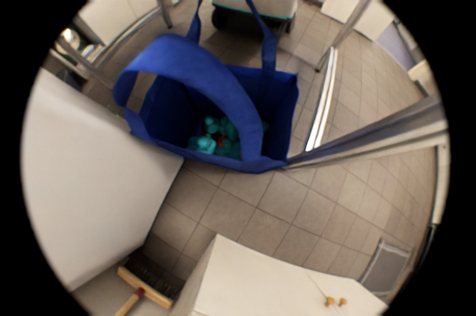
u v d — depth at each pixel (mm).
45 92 60
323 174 611
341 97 685
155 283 364
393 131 108
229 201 593
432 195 561
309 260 541
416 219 537
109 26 566
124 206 302
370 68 755
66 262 115
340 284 368
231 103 134
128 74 82
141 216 416
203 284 210
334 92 689
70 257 128
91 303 148
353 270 513
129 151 253
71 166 126
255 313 171
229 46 737
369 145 152
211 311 149
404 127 90
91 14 361
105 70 738
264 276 326
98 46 621
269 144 441
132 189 315
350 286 355
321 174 611
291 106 286
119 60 748
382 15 487
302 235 565
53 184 98
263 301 214
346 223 568
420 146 80
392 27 1138
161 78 282
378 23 598
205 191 599
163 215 579
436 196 519
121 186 267
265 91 355
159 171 421
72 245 138
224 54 723
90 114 143
